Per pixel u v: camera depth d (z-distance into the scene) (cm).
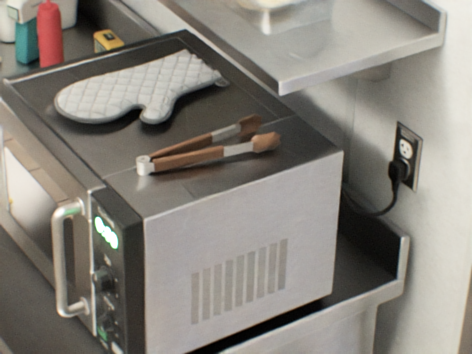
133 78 232.1
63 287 218.2
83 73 238.5
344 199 250.6
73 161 214.9
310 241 226.5
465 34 212.9
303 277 230.3
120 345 215.6
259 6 218.4
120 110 224.5
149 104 225.6
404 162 235.9
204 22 217.1
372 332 247.6
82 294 223.9
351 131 248.9
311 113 259.6
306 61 207.2
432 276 240.8
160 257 207.6
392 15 221.4
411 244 243.5
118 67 240.7
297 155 218.2
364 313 243.2
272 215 217.7
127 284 206.4
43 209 249.2
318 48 210.9
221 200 209.0
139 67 235.4
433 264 239.4
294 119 227.6
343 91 247.7
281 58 207.8
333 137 255.4
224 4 222.8
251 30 215.3
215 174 212.7
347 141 251.1
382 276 244.4
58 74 237.9
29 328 229.0
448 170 227.4
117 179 210.6
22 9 297.4
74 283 228.5
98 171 212.3
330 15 220.7
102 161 214.8
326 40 213.2
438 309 242.3
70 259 236.7
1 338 227.0
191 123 225.4
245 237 216.6
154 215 202.8
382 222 242.0
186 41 249.8
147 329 214.2
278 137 217.7
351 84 244.3
